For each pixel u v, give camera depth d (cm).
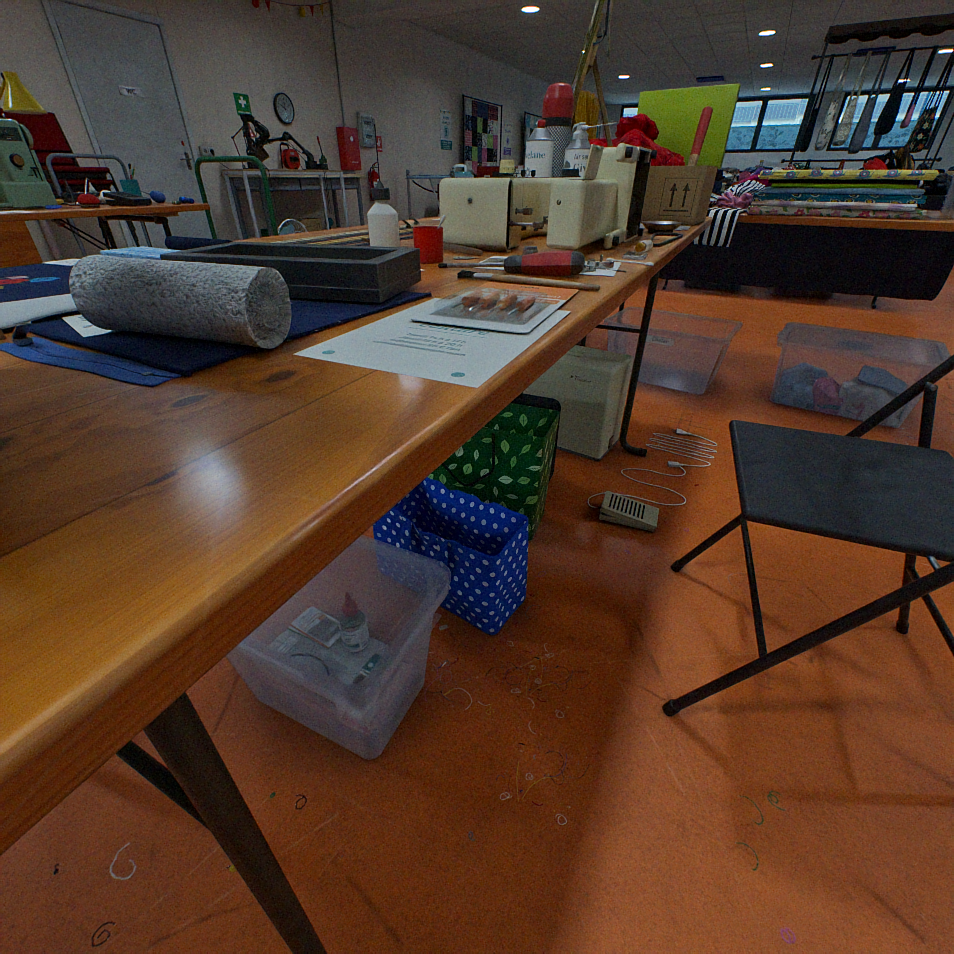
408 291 51.4
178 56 464.9
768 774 81.3
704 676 97.3
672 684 95.7
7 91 183.3
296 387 28.9
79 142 414.9
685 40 823.3
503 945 63.2
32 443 22.7
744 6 659.2
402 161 787.3
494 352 34.6
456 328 40.1
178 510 18.2
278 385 29.1
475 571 96.8
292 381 29.7
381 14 584.9
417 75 767.8
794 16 699.7
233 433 23.7
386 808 76.8
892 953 62.6
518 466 120.4
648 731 87.6
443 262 71.2
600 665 99.4
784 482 75.9
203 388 28.7
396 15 588.4
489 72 947.6
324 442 22.9
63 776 11.7
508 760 83.2
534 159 111.3
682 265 412.2
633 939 63.7
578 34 790.1
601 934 64.1
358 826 74.7
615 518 139.0
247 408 26.2
